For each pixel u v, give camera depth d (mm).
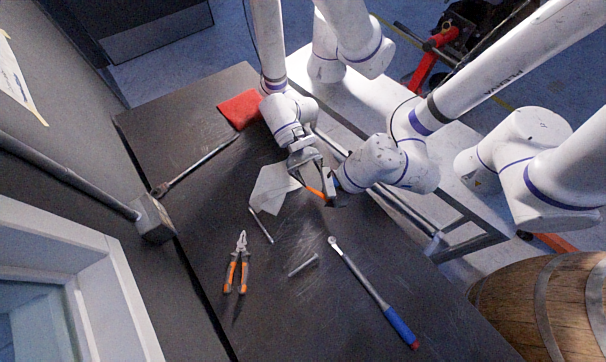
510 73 520
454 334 741
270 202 910
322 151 1028
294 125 865
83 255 398
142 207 650
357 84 1236
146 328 407
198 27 2764
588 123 527
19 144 369
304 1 3174
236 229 863
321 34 1057
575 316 905
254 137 1049
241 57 2630
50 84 687
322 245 848
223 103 1120
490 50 536
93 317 394
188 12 2599
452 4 1640
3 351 1425
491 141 861
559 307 953
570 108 2433
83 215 443
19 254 328
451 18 1593
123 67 2494
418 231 1808
